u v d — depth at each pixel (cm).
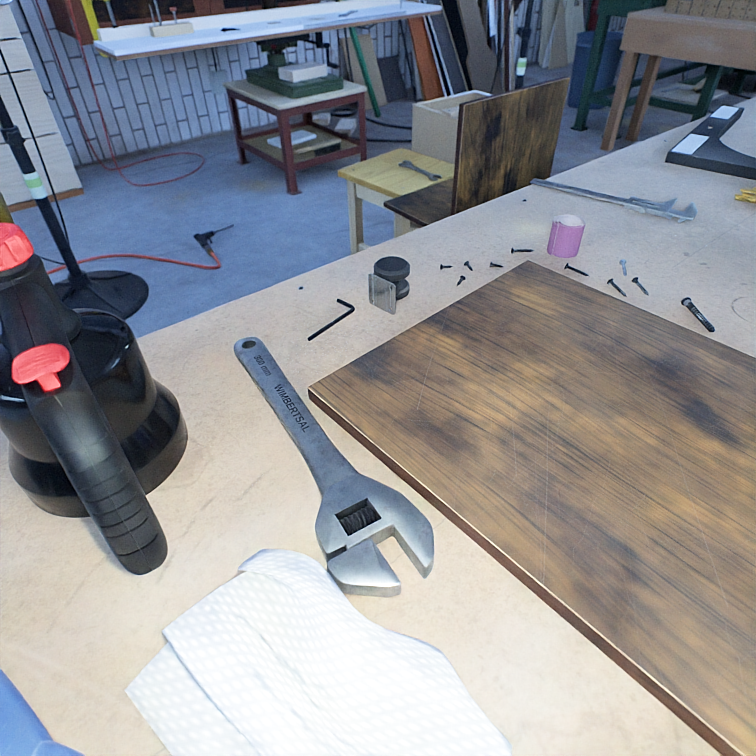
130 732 27.5
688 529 34.0
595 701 28.1
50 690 29.0
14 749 25.1
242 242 222.5
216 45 214.1
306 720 26.1
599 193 76.9
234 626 30.1
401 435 40.7
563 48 452.5
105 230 233.8
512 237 68.2
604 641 29.2
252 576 33.2
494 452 39.2
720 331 52.2
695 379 44.8
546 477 37.4
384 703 27.0
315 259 210.2
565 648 30.1
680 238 67.0
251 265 207.6
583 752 26.4
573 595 30.9
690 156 84.3
